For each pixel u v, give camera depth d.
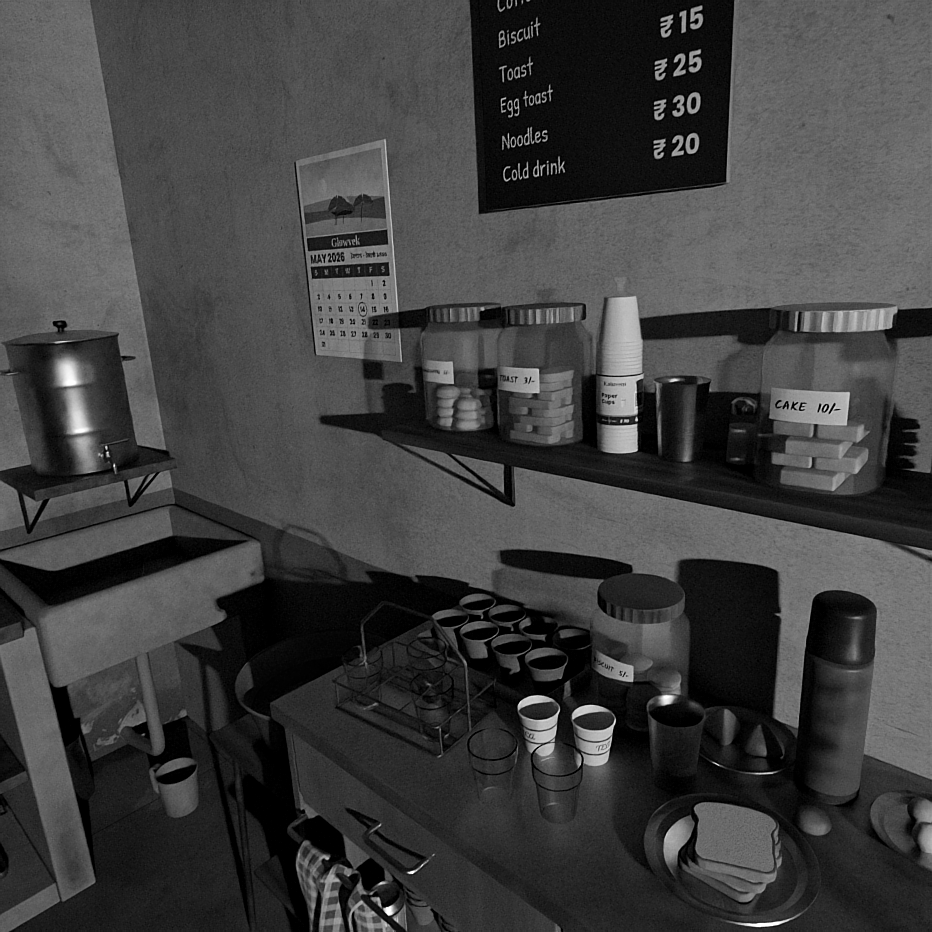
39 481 1.935
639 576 1.102
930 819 0.843
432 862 0.965
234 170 1.742
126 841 2.049
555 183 1.106
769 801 0.913
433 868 0.967
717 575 1.086
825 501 0.776
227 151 1.744
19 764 1.794
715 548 1.078
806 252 0.896
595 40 1.007
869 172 0.830
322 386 1.694
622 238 1.066
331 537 1.821
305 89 1.489
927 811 0.844
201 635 2.343
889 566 0.913
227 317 1.928
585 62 1.025
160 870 1.942
